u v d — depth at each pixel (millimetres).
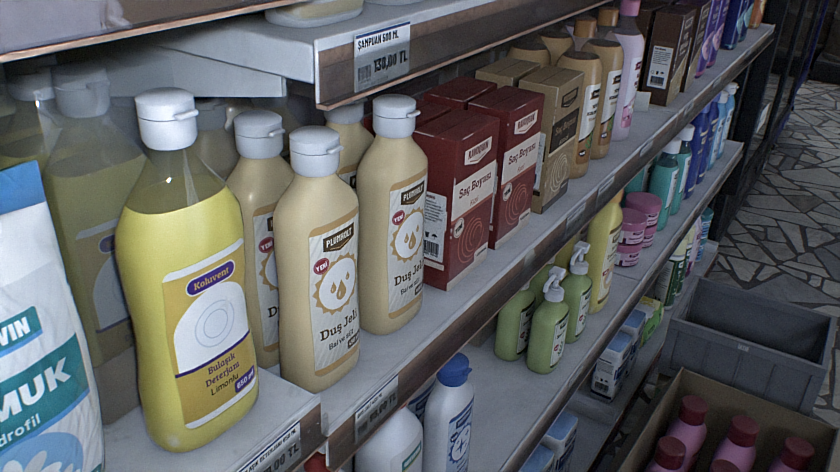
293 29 446
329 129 526
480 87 816
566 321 1165
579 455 1533
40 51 272
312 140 506
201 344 451
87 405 395
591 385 1688
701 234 2147
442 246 717
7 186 344
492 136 721
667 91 1304
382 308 650
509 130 754
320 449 565
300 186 523
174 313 427
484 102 768
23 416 356
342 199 538
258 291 580
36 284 353
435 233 715
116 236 411
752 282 2353
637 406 1798
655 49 1287
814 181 3125
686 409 1382
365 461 766
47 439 372
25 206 355
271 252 572
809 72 4766
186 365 448
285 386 539
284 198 526
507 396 1130
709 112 1809
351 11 476
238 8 349
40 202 361
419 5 530
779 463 1325
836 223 2766
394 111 582
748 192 2879
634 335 1704
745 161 2266
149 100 388
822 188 3061
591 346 1255
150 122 391
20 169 347
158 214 402
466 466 947
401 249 635
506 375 1175
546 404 1117
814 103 4150
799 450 1291
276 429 495
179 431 464
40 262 357
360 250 636
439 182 689
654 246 1586
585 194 964
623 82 1100
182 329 436
